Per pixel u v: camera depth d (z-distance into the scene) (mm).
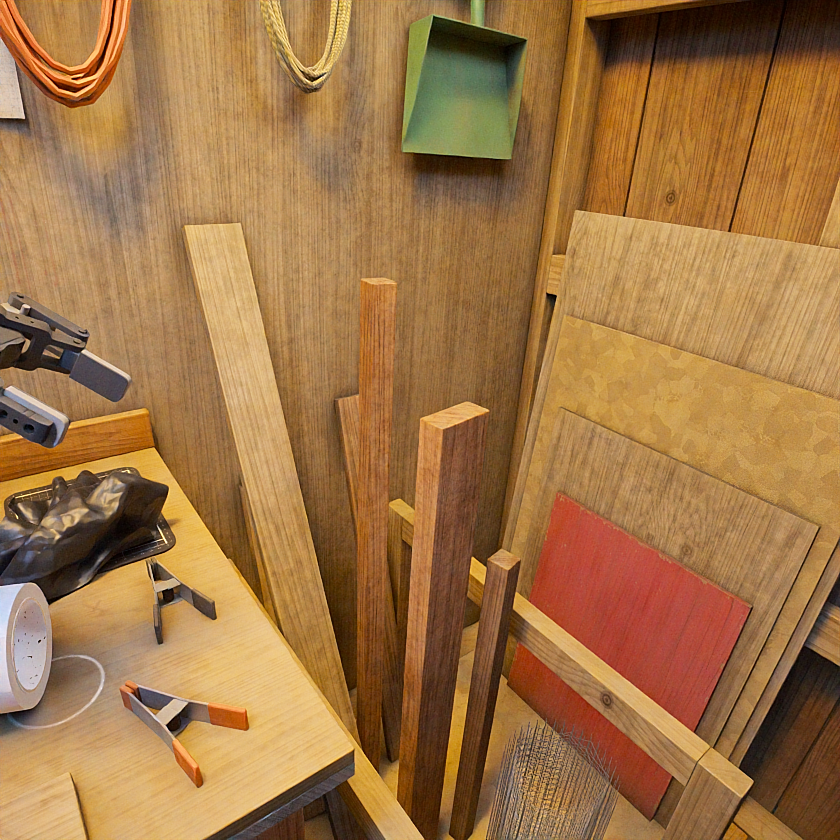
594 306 1207
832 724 1099
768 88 953
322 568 1290
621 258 1140
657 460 1113
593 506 1251
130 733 469
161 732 460
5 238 714
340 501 1246
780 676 998
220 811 417
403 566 1306
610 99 1191
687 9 1025
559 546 1329
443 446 673
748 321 965
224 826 408
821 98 895
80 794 419
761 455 967
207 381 958
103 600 606
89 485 732
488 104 1055
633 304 1134
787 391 920
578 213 1205
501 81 1059
